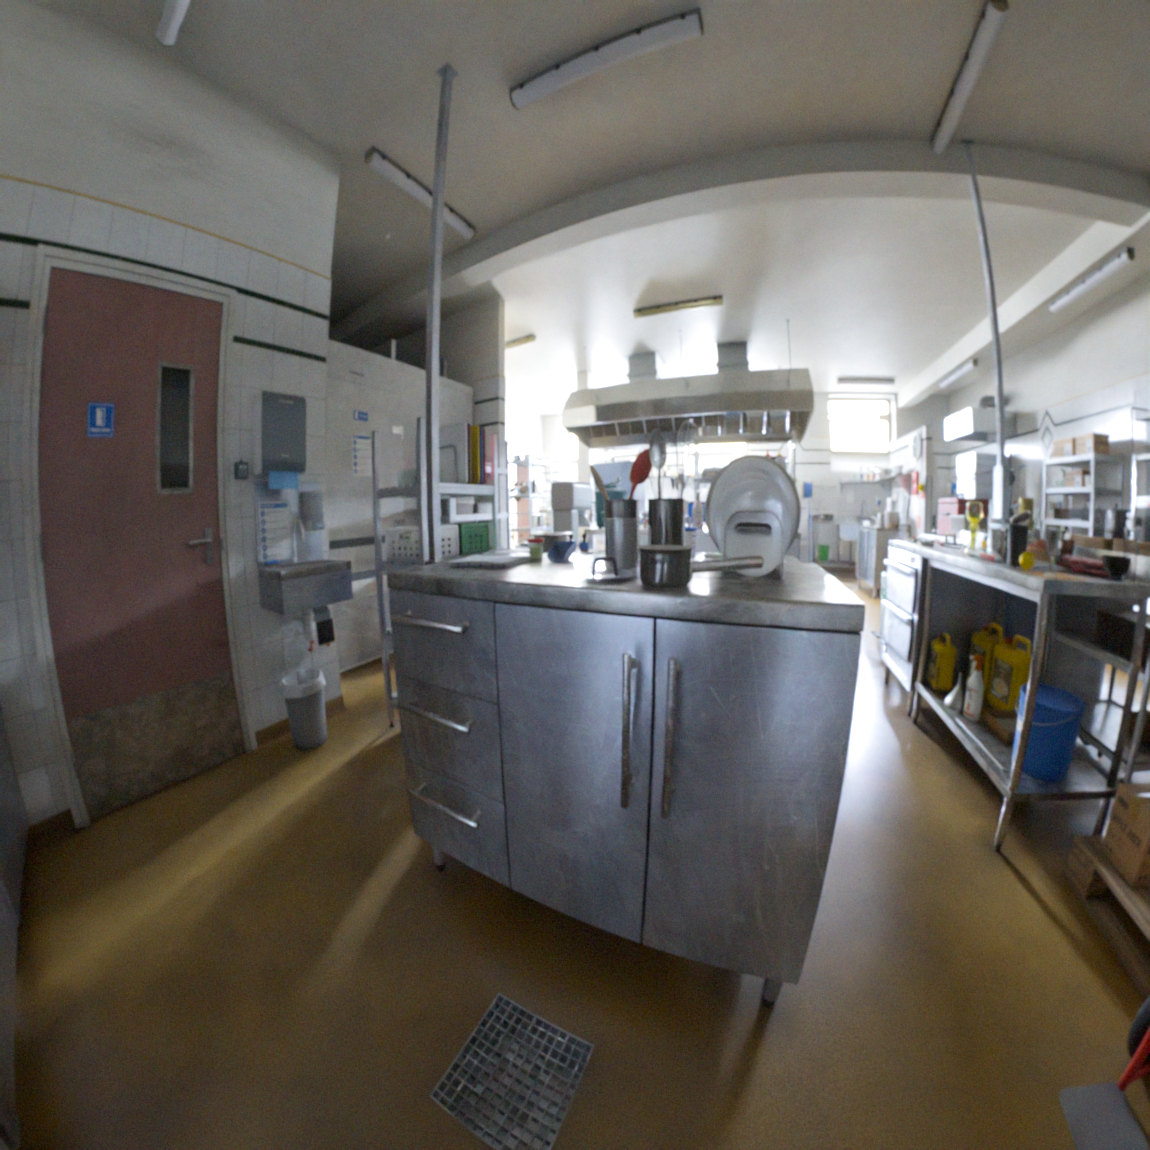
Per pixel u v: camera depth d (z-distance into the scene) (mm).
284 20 1107
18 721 746
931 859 1055
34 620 836
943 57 1090
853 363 5758
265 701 1950
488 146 2283
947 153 1572
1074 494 2785
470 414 4662
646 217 2775
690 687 775
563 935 1077
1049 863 790
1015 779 921
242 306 1681
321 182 1999
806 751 676
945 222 2236
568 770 926
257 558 1901
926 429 4188
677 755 799
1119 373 1913
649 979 924
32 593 830
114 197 940
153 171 1077
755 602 702
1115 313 1826
